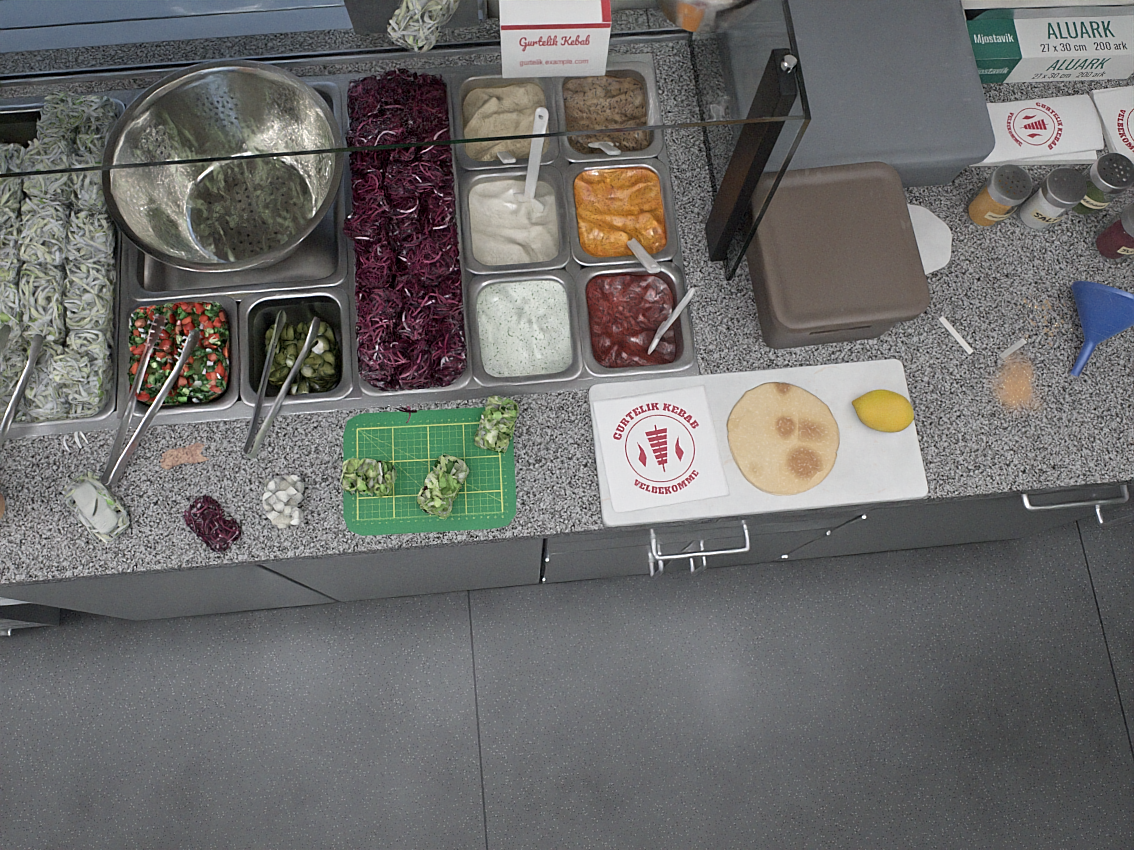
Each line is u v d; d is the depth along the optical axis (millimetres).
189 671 2142
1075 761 2132
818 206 1296
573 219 1416
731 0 920
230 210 1490
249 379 1341
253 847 2046
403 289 1361
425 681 2148
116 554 1269
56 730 2102
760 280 1342
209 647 2158
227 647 2159
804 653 2184
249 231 1480
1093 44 1451
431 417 1328
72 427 1317
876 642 2194
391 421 1325
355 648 2164
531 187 1426
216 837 2050
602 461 1303
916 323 1386
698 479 1297
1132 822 2099
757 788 2102
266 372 1339
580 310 1376
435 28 990
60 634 2158
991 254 1419
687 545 1716
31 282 1296
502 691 2146
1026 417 1350
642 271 1400
